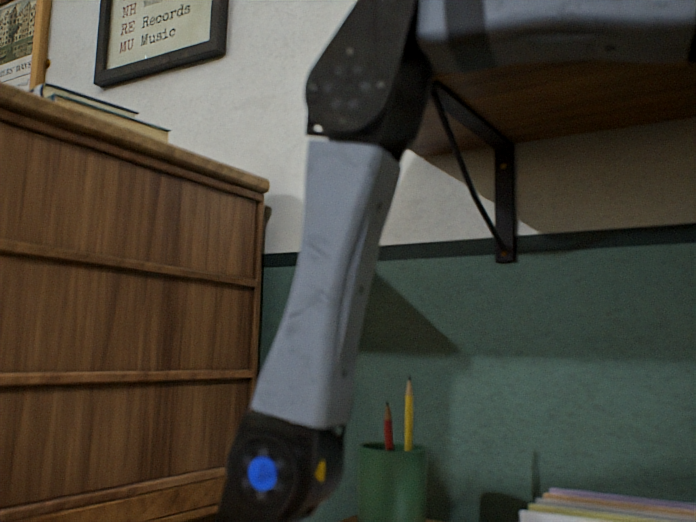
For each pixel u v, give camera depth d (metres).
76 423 0.717
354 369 0.482
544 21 0.420
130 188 0.794
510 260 0.813
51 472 0.689
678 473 0.696
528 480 0.775
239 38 1.114
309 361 0.442
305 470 0.435
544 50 0.443
